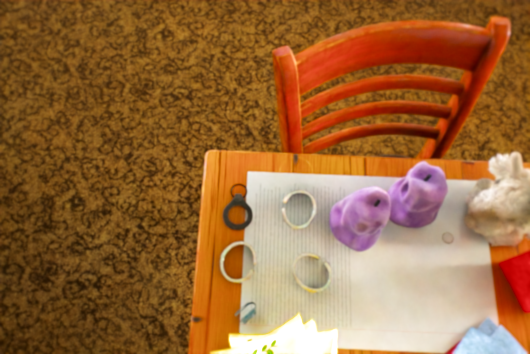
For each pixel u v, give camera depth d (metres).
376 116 1.754
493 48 0.875
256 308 0.783
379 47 0.896
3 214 1.618
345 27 1.884
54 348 1.477
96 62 1.821
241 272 0.803
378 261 0.811
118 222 1.612
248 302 0.764
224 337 0.768
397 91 1.790
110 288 1.539
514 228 0.778
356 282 0.799
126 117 1.744
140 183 1.659
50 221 1.611
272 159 0.872
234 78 1.802
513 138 1.729
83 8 1.904
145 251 1.580
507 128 1.742
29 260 1.567
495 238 0.801
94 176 1.666
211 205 0.842
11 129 1.724
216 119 1.744
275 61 0.843
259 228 0.828
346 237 0.795
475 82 0.937
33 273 1.553
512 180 0.713
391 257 0.813
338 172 0.865
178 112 1.753
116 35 1.862
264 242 0.820
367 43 0.882
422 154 1.184
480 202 0.790
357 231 0.751
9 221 1.610
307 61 0.852
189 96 1.775
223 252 0.802
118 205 1.632
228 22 1.887
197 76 1.804
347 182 0.858
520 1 1.933
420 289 0.796
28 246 1.582
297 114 0.927
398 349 0.764
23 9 1.900
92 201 1.636
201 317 0.778
